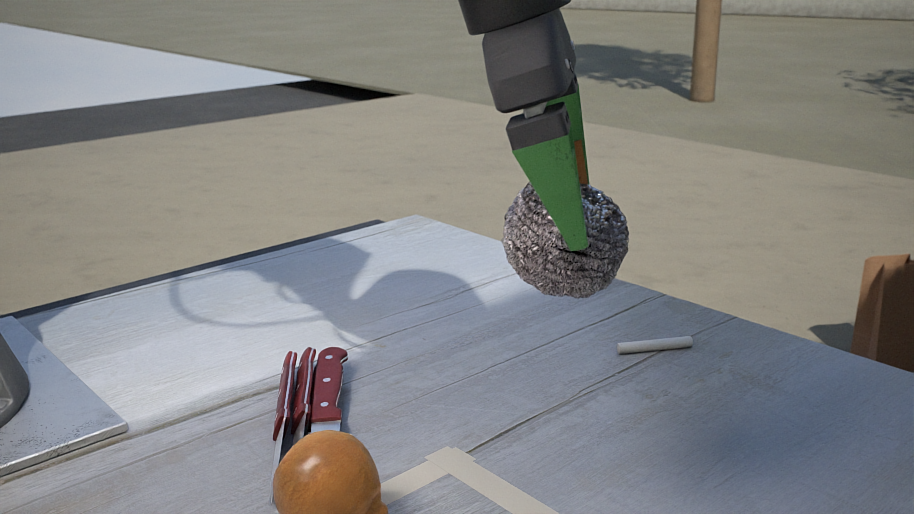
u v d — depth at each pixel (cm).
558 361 84.6
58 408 75.7
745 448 69.5
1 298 332.4
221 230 408.5
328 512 56.5
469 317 95.1
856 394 77.4
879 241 375.9
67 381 80.5
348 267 110.8
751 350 86.1
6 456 68.6
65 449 70.4
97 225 419.8
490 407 76.4
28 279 351.4
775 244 374.7
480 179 489.3
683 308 96.3
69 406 76.0
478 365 84.1
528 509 62.4
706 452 69.0
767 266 349.5
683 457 68.4
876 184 463.5
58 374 81.9
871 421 73.0
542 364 84.1
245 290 104.0
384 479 66.3
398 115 682.7
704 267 349.8
